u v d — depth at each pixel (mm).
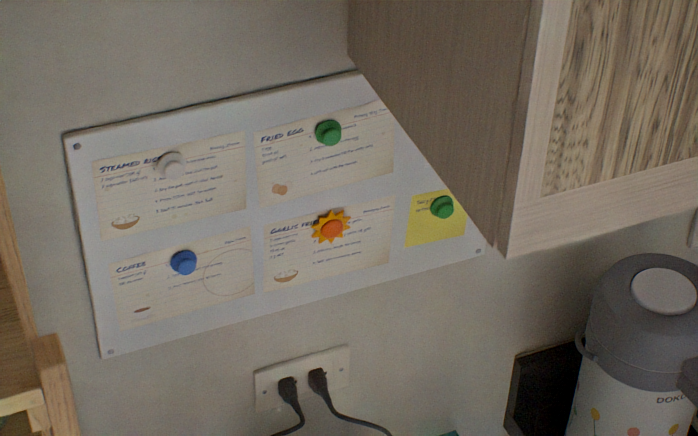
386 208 1312
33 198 1136
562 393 1663
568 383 1653
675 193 978
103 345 1280
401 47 1035
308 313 1388
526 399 1638
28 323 1184
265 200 1236
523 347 1595
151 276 1243
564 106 864
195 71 1115
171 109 1132
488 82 895
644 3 829
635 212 974
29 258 1180
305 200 1259
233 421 1460
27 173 1115
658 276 1426
